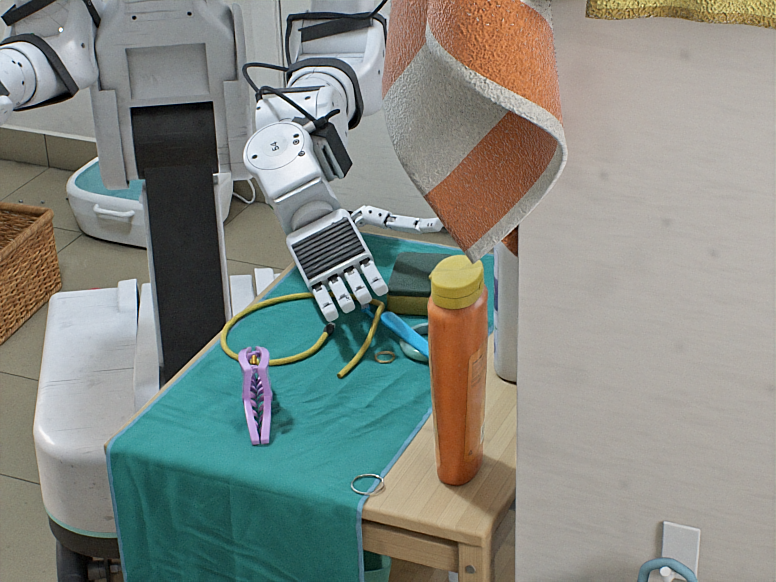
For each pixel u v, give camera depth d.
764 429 1.272
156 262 2.303
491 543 1.470
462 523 1.457
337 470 1.535
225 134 2.253
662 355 1.279
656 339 1.274
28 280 3.439
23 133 4.154
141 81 2.224
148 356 2.441
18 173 4.145
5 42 2.111
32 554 2.734
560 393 1.337
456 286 1.405
